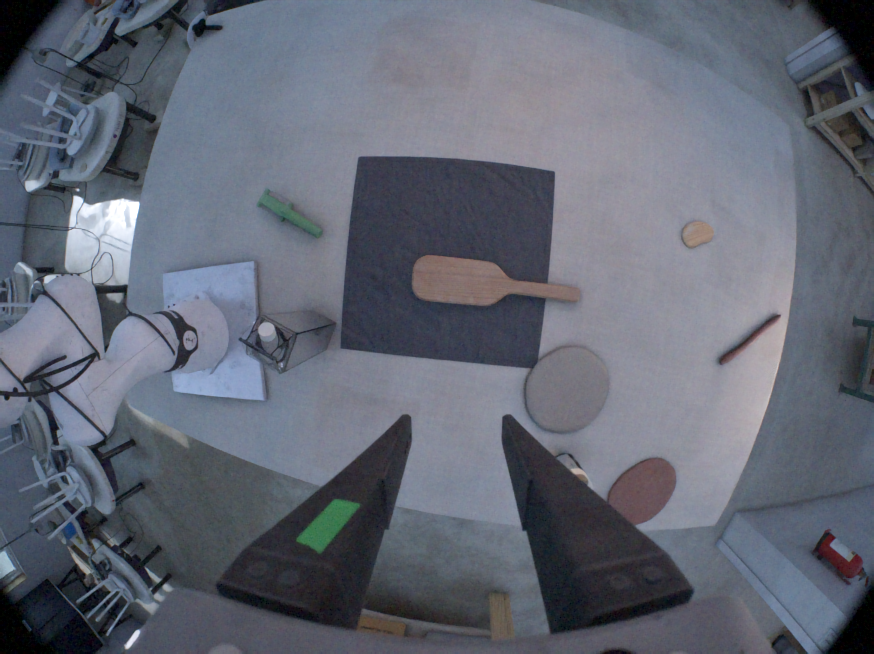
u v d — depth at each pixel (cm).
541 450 11.3
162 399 67.2
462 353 60.3
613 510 7.0
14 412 16.2
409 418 15.8
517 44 50.9
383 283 59.5
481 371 60.6
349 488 8.8
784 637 158.2
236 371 62.5
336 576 5.4
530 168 54.9
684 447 60.0
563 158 54.2
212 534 169.9
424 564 159.0
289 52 53.6
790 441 135.1
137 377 38.8
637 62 49.0
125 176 124.0
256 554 5.4
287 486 157.4
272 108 55.9
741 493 142.2
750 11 90.4
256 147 57.3
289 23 52.2
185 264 61.8
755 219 51.6
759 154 48.7
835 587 48.6
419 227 57.7
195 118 56.8
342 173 57.2
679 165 52.0
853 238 109.4
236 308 60.6
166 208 60.3
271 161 57.6
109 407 32.0
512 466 12.5
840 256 114.0
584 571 5.1
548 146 54.0
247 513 163.2
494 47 51.4
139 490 165.9
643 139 52.0
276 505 160.1
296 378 63.2
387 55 53.0
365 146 56.2
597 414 59.6
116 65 127.6
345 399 63.1
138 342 38.9
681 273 55.3
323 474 65.9
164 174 59.2
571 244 56.4
